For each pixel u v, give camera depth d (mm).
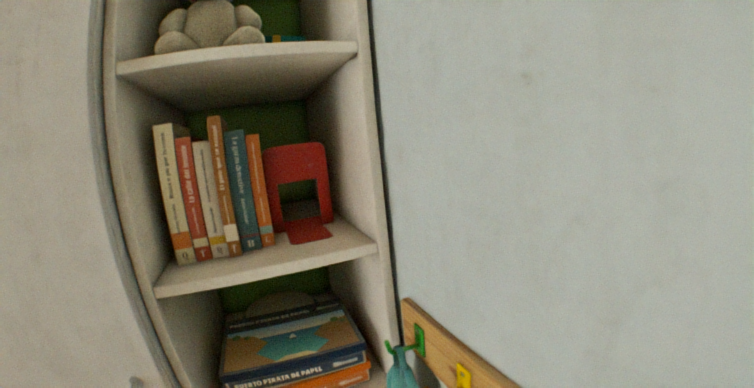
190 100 572
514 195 253
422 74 349
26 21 184
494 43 241
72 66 233
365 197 504
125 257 315
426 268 416
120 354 288
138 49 368
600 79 165
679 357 129
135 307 310
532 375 252
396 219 480
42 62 210
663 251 142
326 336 561
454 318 369
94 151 267
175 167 408
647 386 147
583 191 192
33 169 221
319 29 626
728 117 100
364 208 518
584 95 178
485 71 258
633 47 140
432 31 315
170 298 402
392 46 402
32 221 224
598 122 173
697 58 108
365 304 619
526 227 245
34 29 194
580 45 171
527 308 253
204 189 437
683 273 130
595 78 168
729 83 96
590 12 158
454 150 320
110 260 282
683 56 115
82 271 263
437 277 393
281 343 537
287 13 805
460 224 331
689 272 127
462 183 317
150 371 309
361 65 438
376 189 472
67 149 244
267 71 469
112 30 273
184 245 424
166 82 392
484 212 292
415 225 426
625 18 139
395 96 419
